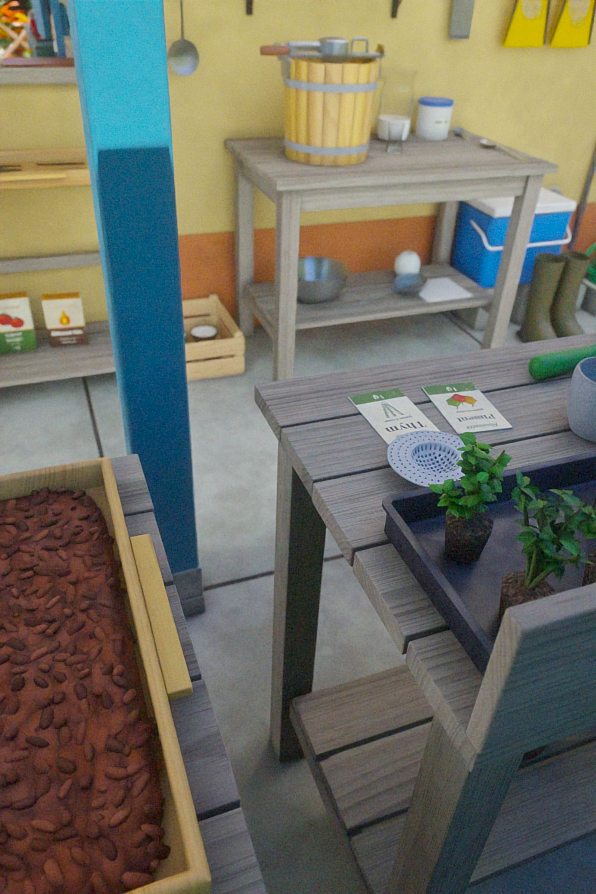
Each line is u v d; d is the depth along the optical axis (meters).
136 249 1.091
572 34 2.626
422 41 2.500
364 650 1.557
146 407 1.262
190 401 2.408
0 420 2.268
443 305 2.585
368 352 2.764
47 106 2.205
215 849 0.508
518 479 0.530
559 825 1.038
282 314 2.281
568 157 2.997
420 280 2.684
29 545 0.734
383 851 0.998
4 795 0.514
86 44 0.913
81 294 2.588
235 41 2.287
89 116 0.967
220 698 1.442
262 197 2.620
